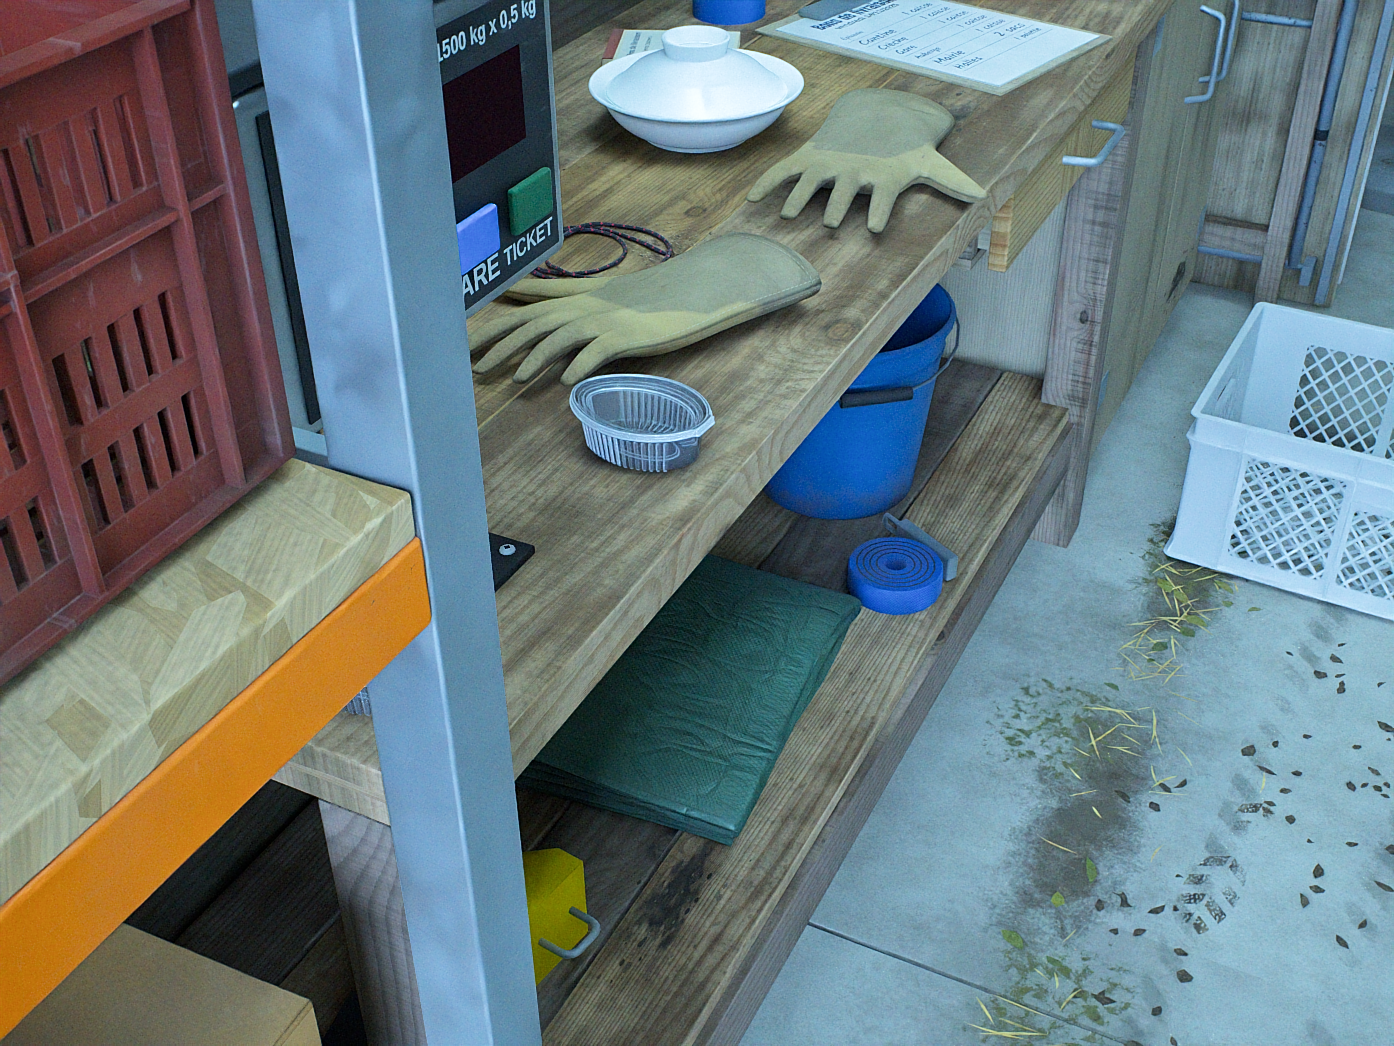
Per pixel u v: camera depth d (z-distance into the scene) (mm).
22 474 453
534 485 1009
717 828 1560
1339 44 2738
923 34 1732
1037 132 1508
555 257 1288
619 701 1656
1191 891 1836
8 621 461
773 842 1578
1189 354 2894
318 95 481
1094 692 2126
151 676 471
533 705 840
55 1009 738
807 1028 1684
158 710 460
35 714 457
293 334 707
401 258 510
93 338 465
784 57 1691
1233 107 2922
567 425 1070
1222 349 2909
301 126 490
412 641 600
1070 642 2213
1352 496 2165
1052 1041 1667
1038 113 1546
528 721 839
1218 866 1867
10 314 431
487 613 622
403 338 522
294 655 513
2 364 436
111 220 460
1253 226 2946
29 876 429
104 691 465
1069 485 2335
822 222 1304
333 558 521
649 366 1136
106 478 484
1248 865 1868
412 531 559
